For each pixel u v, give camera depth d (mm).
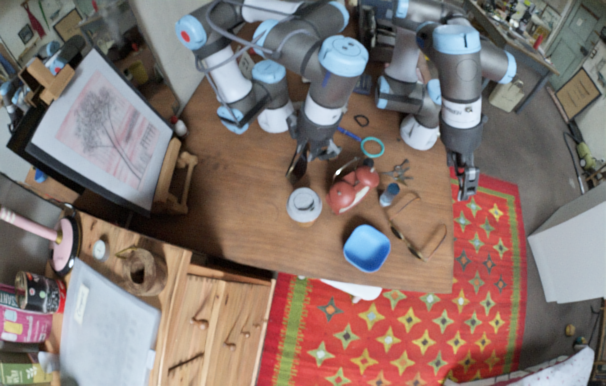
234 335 579
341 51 241
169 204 578
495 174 1432
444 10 325
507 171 1439
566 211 1009
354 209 598
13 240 213
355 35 938
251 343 846
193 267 369
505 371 867
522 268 1136
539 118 1699
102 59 318
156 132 528
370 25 787
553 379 482
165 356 254
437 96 495
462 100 240
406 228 572
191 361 352
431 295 1149
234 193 630
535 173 1423
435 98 496
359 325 1118
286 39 256
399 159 652
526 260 1152
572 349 749
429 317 1100
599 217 555
